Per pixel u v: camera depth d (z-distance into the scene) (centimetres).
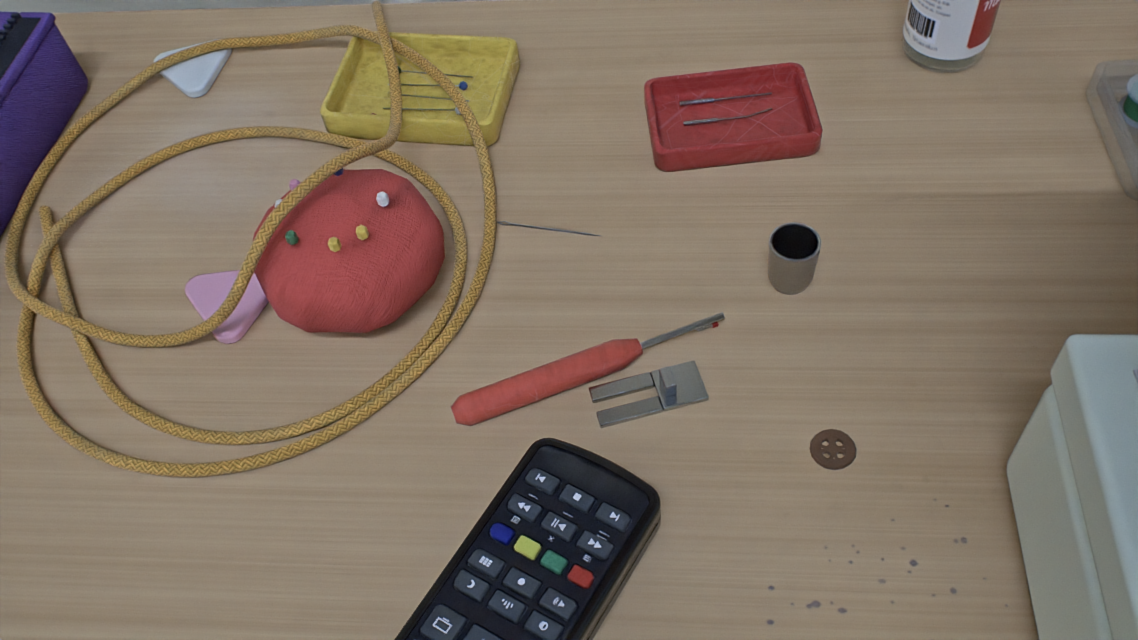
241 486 34.9
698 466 33.9
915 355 35.7
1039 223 38.6
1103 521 24.5
